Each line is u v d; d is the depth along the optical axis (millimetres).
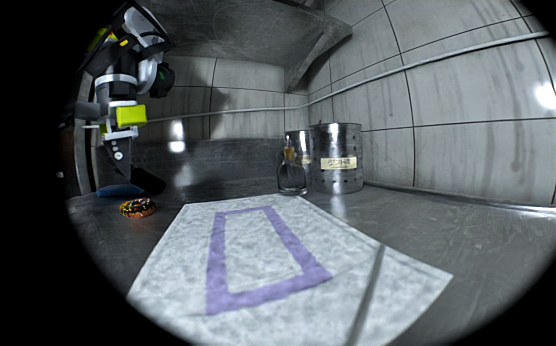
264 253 114
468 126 206
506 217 116
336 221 179
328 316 51
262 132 514
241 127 474
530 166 128
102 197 172
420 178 286
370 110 376
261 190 337
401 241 127
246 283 75
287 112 564
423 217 169
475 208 161
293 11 252
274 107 535
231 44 347
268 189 346
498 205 143
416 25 232
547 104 98
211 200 255
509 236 84
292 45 400
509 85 139
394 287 69
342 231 154
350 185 298
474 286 51
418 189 258
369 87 369
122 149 106
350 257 109
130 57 100
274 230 158
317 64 539
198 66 374
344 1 374
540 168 115
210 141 402
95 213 108
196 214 181
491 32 130
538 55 87
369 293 63
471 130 203
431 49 227
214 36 292
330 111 503
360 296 65
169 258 82
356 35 370
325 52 493
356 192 305
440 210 179
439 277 68
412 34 247
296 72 461
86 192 161
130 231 103
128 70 103
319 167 307
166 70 168
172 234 120
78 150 151
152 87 157
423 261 92
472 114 198
